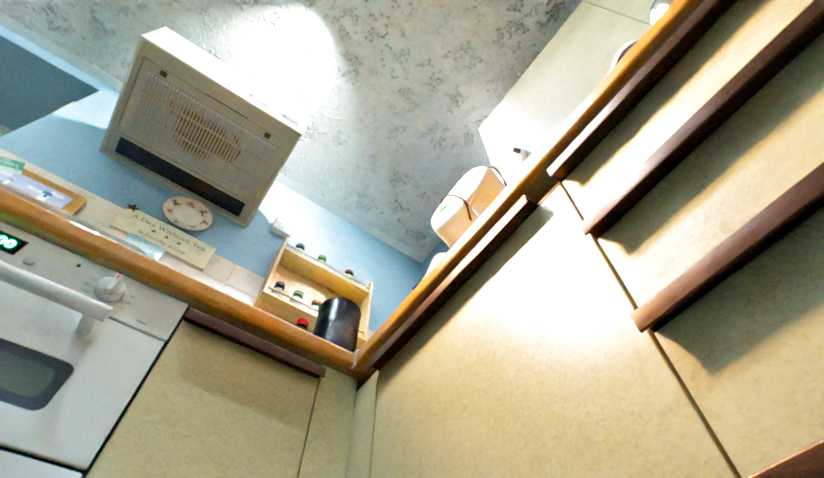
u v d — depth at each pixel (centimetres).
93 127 182.5
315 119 217.0
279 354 78.2
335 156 227.2
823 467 22.8
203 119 169.0
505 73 206.2
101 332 65.5
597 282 46.7
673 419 33.1
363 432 74.8
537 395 45.9
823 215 31.4
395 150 225.8
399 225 249.0
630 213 47.6
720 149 41.8
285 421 72.9
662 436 33.1
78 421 56.2
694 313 35.8
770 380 29.1
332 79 207.1
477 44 199.5
